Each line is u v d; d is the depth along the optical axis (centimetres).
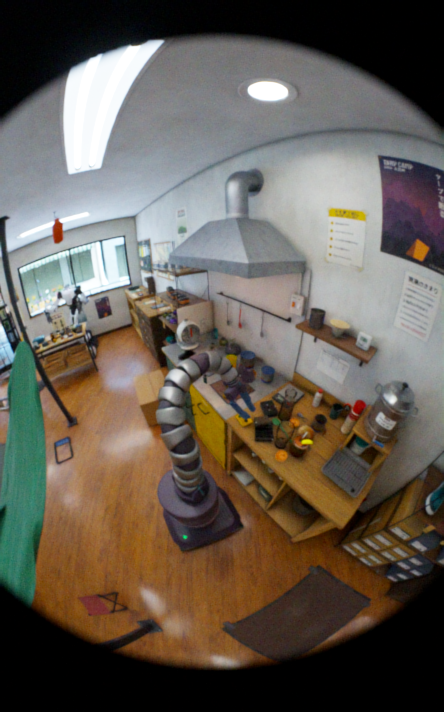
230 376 90.0
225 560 91.4
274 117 44.4
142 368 303.5
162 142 71.0
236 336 181.9
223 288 173.8
